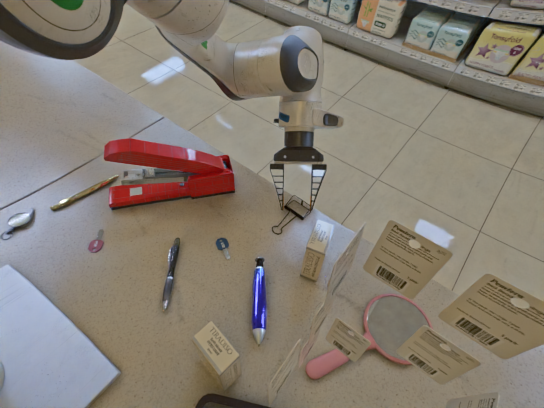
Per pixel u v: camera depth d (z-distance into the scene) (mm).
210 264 644
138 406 503
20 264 630
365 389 530
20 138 823
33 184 742
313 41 633
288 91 590
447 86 2688
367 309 594
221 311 590
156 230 685
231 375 483
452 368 343
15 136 826
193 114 2368
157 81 2579
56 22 249
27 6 238
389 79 2757
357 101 2559
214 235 685
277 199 751
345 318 594
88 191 728
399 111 2504
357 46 2924
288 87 578
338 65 2855
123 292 604
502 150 2282
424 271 279
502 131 2402
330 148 2227
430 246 260
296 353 337
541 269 1750
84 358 530
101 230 677
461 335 590
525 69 2379
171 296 603
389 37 2733
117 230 681
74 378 515
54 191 733
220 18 415
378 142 2284
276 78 569
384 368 550
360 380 537
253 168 2079
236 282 624
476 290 259
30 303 578
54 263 633
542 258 1789
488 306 261
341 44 3001
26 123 855
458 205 1976
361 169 2120
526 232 1883
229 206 732
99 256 644
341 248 681
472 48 2712
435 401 528
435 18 2536
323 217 727
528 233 1879
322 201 1944
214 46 561
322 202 1939
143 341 555
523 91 2420
